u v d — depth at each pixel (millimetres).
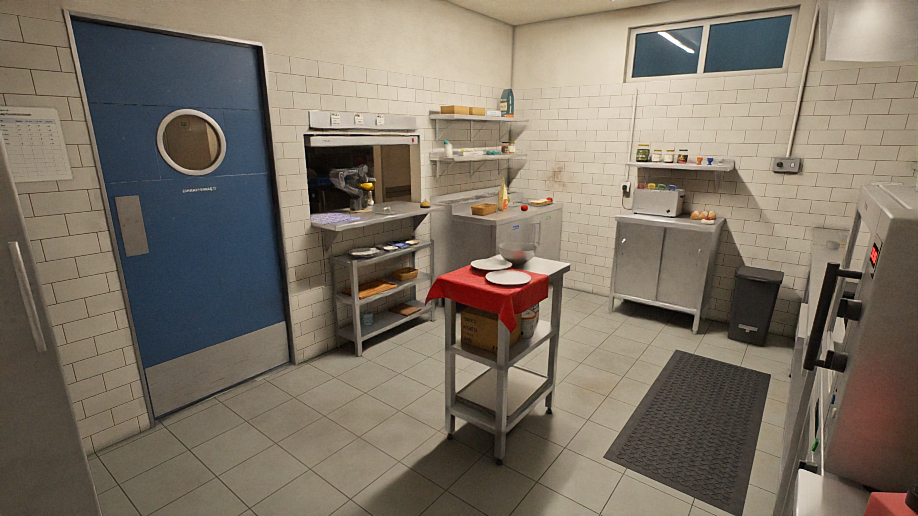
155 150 2272
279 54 2652
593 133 4219
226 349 2744
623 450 2285
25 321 1361
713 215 3635
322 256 3140
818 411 1225
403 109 3505
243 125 2596
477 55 4111
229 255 2662
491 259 2344
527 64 4476
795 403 2325
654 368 3105
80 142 2006
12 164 1845
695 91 3642
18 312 1345
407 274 3577
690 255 3561
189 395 2615
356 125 3136
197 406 2640
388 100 3369
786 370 3090
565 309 4145
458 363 3155
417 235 3884
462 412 2265
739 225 3652
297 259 2985
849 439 882
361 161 6184
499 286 2000
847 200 3211
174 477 2095
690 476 2114
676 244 3608
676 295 3691
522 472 2140
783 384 2915
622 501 1975
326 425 2476
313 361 3170
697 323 3613
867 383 846
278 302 2973
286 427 2457
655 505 1954
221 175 2548
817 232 3176
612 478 2107
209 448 2289
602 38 3992
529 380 2499
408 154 5325
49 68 1885
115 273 2194
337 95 3012
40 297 1379
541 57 4372
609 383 2913
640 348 3395
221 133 2505
